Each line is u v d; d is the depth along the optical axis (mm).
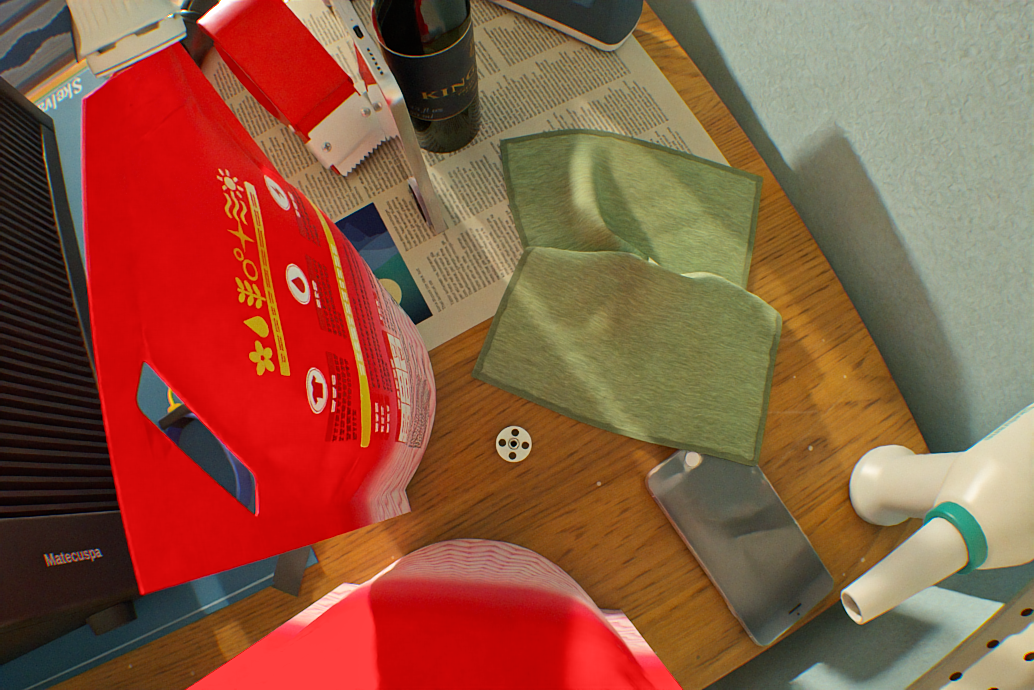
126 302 115
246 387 157
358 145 384
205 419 138
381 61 231
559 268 373
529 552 343
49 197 373
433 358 375
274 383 169
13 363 272
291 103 354
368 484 260
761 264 385
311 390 189
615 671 195
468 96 348
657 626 344
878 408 366
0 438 240
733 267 383
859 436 363
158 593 346
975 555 210
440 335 377
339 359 217
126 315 114
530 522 356
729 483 352
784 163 427
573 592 283
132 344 113
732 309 369
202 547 117
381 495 292
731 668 338
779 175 441
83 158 108
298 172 399
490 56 415
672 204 391
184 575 107
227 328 152
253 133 406
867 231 374
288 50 345
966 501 220
